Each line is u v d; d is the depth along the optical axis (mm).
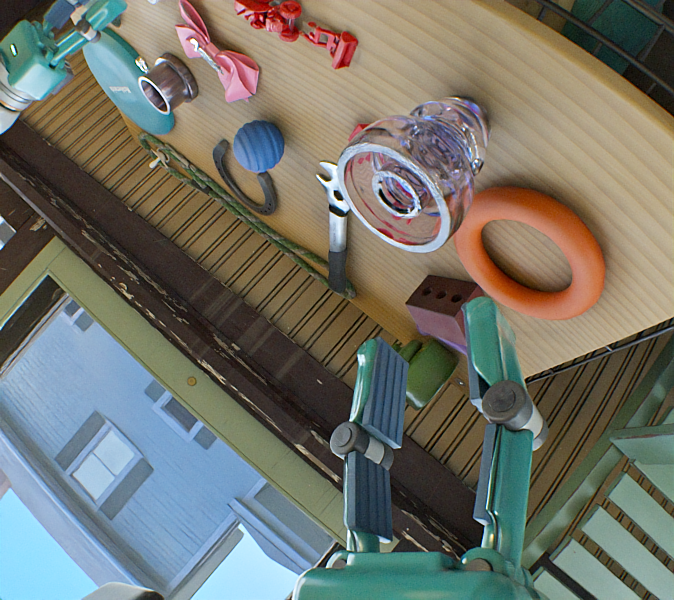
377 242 512
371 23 254
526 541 549
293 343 768
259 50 352
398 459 725
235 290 810
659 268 248
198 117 549
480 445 751
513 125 250
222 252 827
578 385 771
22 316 787
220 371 715
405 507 683
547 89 211
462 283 444
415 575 102
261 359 762
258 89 408
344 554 134
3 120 379
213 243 834
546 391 769
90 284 789
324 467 684
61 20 353
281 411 701
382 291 617
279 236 708
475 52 223
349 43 281
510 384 123
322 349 785
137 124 664
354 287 679
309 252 680
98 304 780
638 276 268
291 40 299
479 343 140
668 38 491
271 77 377
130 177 868
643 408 513
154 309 738
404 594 99
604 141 211
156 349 761
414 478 718
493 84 235
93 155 886
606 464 522
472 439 750
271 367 758
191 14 354
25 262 827
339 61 292
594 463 529
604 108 195
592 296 293
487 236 362
